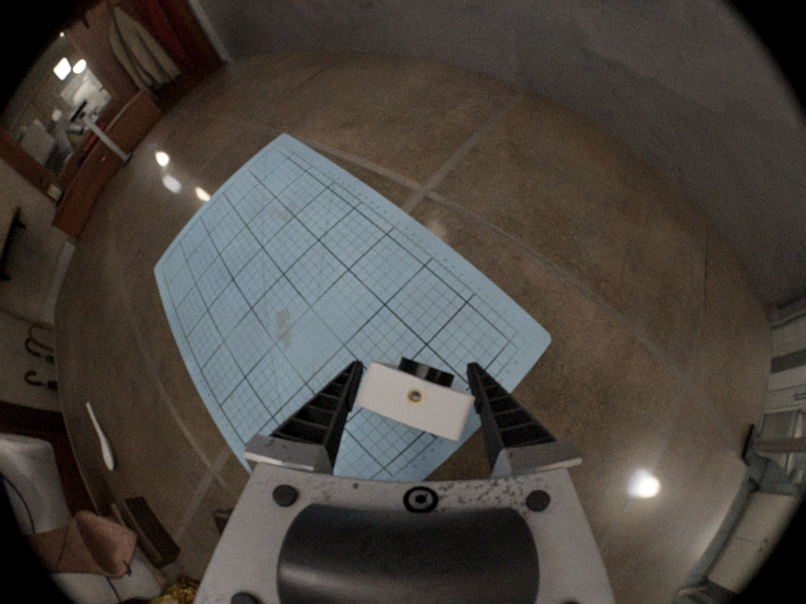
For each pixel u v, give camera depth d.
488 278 0.237
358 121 0.324
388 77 0.360
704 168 0.174
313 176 0.295
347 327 0.236
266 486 0.051
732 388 0.147
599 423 0.185
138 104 0.526
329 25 0.367
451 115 0.309
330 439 0.085
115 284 0.317
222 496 0.198
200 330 0.254
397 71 0.366
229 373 0.236
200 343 0.250
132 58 0.348
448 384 0.125
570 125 0.290
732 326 0.171
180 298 0.272
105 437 0.217
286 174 0.304
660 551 0.104
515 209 0.255
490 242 0.247
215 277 0.272
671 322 0.197
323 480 0.056
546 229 0.245
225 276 0.270
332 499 0.051
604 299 0.217
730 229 0.184
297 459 0.070
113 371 0.262
